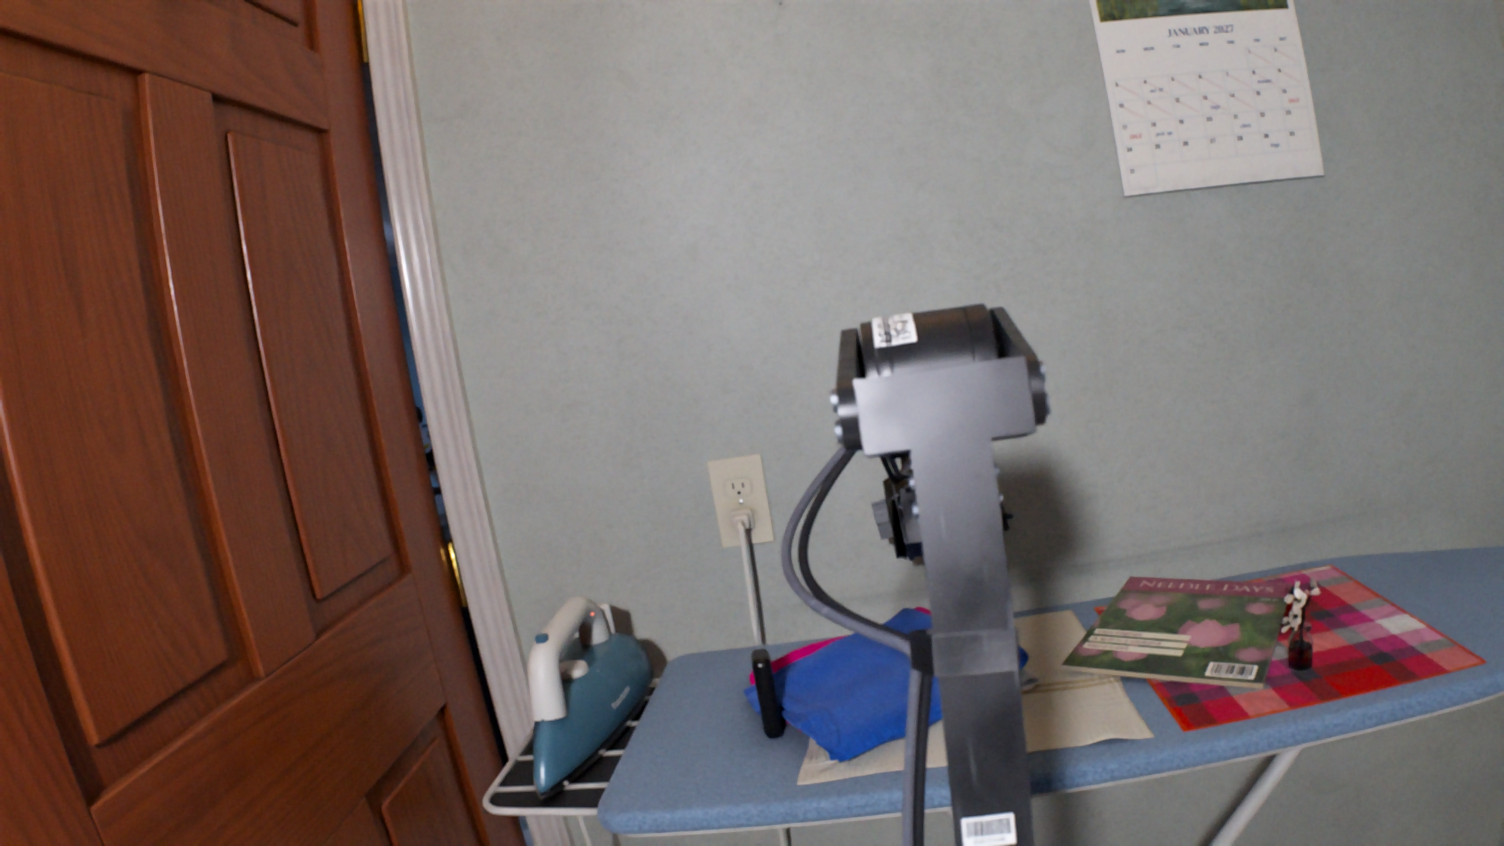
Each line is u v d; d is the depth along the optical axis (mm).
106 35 583
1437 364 996
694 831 732
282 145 869
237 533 718
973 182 1027
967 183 1028
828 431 1095
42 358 513
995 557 331
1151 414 1050
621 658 983
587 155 1067
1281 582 947
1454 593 801
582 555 1155
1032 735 742
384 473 1036
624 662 983
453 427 1128
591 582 1160
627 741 916
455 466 1139
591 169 1069
